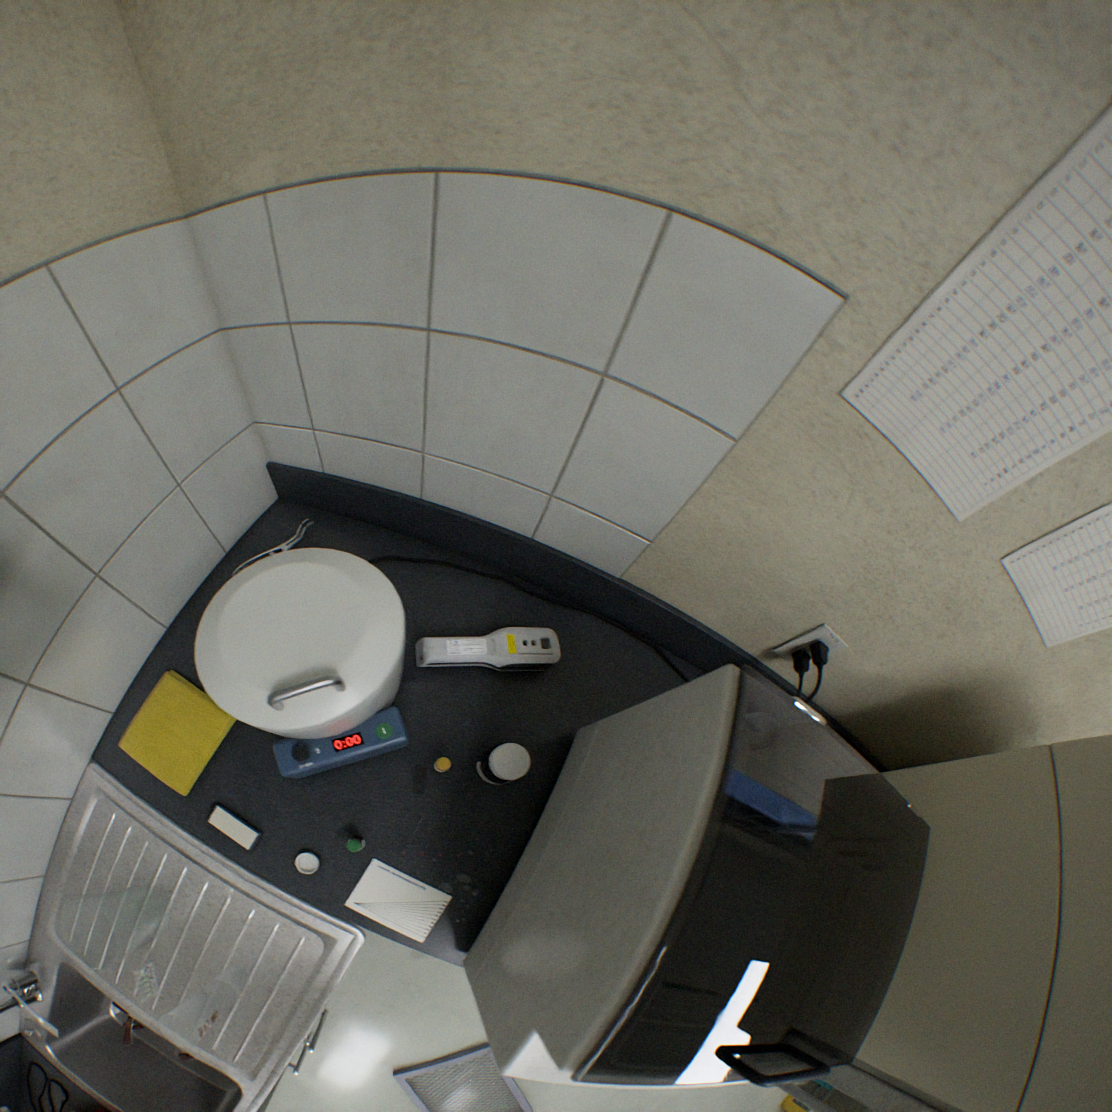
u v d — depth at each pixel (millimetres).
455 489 498
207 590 606
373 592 406
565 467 380
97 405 233
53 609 345
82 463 270
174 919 462
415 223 122
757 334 111
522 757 455
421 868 496
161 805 504
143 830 498
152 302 172
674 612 507
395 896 482
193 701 531
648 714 338
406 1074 1035
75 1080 307
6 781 345
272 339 300
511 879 465
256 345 312
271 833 502
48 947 410
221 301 232
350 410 409
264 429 490
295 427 471
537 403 307
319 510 659
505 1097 1021
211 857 488
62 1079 298
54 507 272
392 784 527
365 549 633
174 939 453
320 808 515
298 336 293
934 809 207
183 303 204
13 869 371
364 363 322
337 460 522
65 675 408
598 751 420
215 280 195
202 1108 435
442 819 516
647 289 128
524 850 482
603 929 228
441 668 575
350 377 350
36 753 394
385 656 393
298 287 214
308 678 371
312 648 380
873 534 191
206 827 500
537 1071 200
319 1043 1098
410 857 500
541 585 615
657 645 602
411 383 337
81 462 268
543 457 379
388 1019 1146
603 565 510
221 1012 422
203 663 385
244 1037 411
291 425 467
